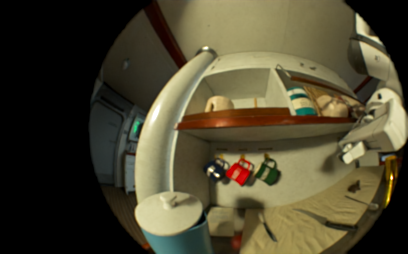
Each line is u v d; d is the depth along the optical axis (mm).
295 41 282
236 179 251
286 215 163
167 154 159
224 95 461
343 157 60
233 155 366
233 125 162
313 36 183
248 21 193
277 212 197
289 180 292
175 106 205
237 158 360
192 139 253
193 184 203
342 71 309
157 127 138
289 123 155
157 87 506
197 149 278
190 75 261
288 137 335
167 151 161
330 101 218
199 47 325
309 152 333
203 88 320
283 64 300
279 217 162
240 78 343
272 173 251
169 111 181
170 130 184
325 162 291
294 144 362
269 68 282
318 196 200
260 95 473
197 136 281
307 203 190
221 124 165
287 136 310
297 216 137
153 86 459
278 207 231
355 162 206
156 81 427
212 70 314
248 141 389
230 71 298
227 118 169
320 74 280
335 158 283
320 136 358
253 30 259
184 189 153
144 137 99
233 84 380
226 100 304
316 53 306
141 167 67
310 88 352
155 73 336
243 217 186
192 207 63
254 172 312
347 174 204
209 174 259
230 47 383
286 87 387
